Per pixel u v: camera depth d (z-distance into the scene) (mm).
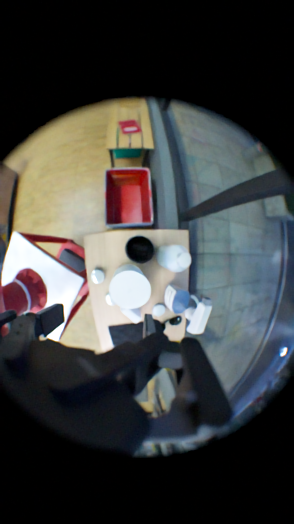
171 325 504
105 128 812
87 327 1295
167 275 457
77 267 916
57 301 465
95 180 994
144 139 594
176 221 741
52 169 873
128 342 57
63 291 460
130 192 961
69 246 967
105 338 481
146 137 589
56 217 1021
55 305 105
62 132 717
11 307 264
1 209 676
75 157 884
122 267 381
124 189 949
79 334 1302
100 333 474
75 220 1059
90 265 417
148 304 471
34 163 787
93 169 959
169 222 737
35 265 422
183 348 61
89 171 959
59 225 1044
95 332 1318
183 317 503
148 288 316
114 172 745
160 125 544
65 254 883
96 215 1077
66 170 911
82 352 52
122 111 470
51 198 963
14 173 660
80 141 825
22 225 963
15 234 376
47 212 991
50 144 748
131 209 996
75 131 756
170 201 709
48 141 721
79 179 965
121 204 977
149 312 479
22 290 337
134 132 558
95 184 1004
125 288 316
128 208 991
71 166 908
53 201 976
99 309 453
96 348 1367
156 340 69
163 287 464
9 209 803
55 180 919
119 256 423
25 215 945
